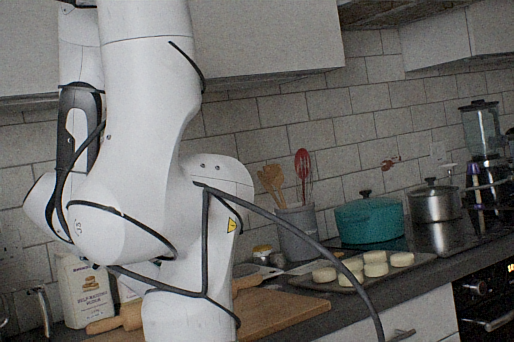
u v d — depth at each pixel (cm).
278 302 131.3
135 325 126.3
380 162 219.9
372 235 182.0
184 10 68.8
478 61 237.1
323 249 62.0
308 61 161.3
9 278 145.5
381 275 144.6
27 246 148.4
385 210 181.7
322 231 202.4
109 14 66.5
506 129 265.9
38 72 120.8
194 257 72.5
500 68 266.1
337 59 167.3
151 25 65.7
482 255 152.5
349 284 139.6
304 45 160.8
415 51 224.0
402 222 186.5
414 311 142.9
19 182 148.2
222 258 71.4
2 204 145.6
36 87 120.4
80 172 86.8
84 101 84.3
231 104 184.6
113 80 67.2
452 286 151.7
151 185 64.0
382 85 222.9
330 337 127.7
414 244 172.3
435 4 193.1
